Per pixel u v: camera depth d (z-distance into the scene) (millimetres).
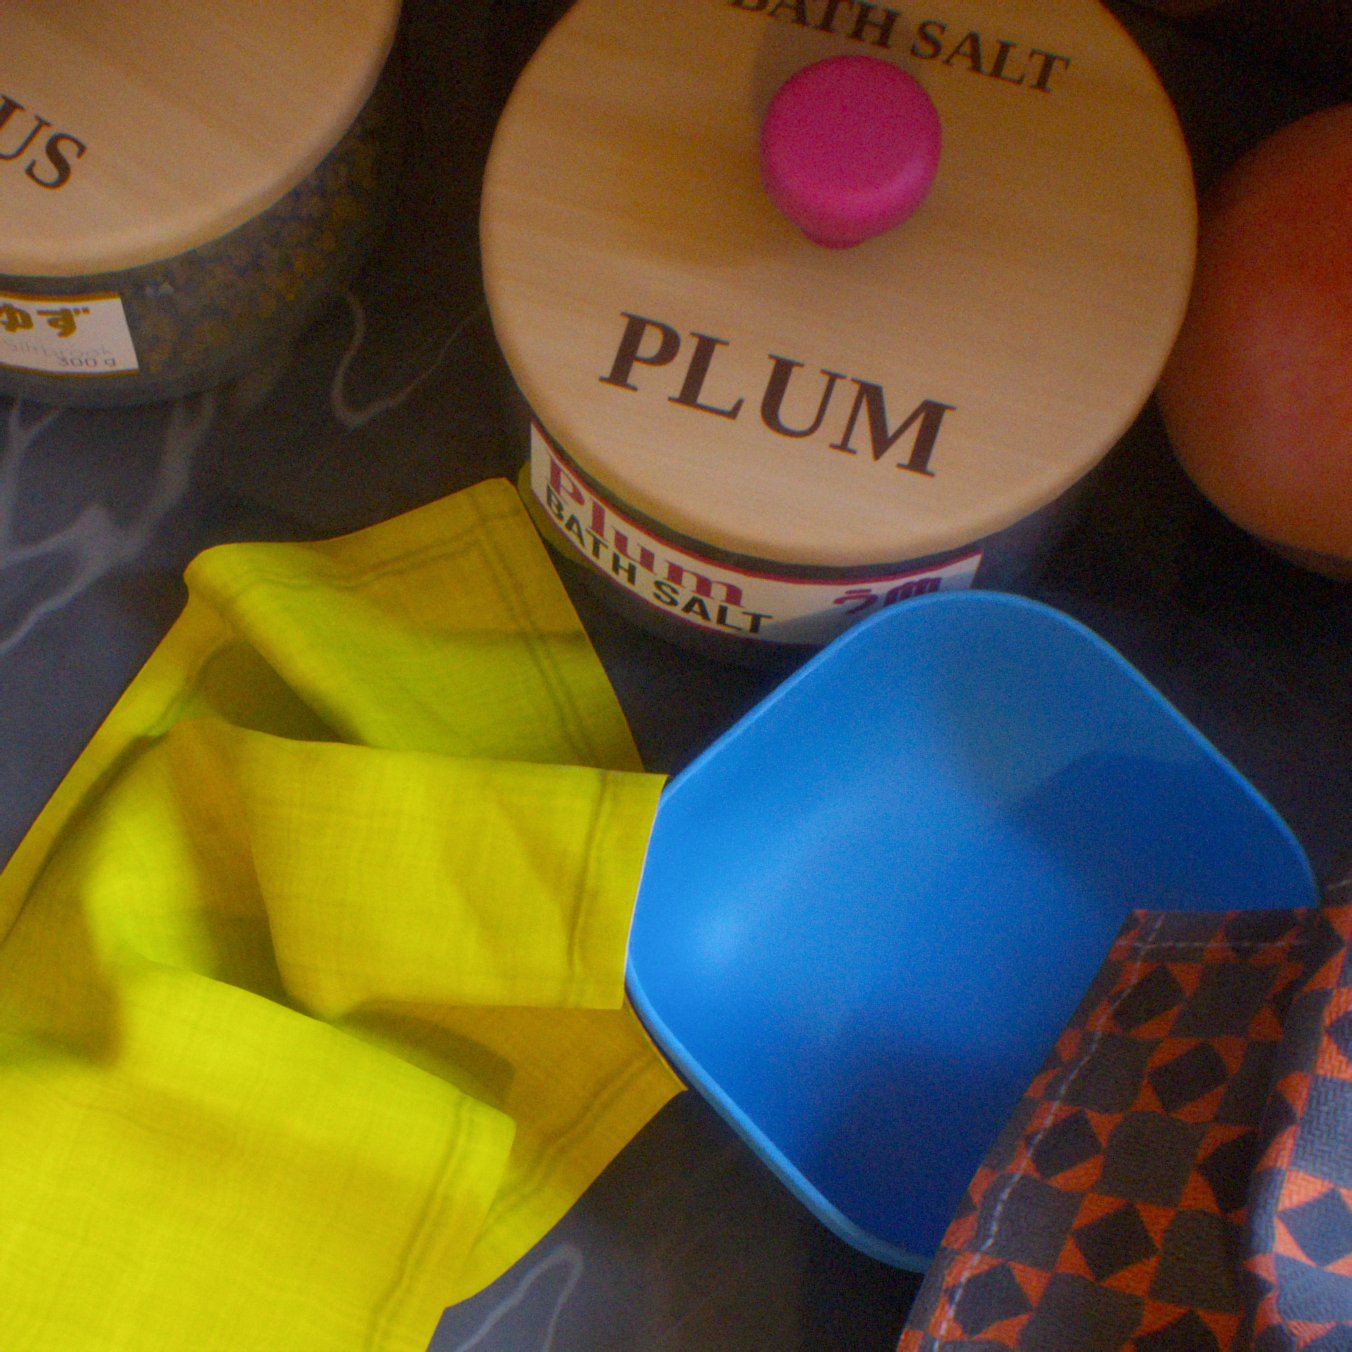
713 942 566
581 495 549
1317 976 457
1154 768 548
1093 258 527
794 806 567
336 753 545
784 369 525
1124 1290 471
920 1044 563
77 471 601
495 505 594
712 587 550
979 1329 472
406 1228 551
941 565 537
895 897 569
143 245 539
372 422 600
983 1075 561
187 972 548
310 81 542
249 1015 547
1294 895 530
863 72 508
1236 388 531
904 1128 559
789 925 568
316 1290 558
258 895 574
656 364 526
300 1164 548
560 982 531
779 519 520
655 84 538
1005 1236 480
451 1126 547
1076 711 556
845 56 509
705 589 551
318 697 565
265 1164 550
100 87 544
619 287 530
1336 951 457
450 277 606
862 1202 552
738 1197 563
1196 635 582
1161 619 583
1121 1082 488
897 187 503
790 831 568
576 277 531
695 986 563
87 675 592
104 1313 558
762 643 568
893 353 525
